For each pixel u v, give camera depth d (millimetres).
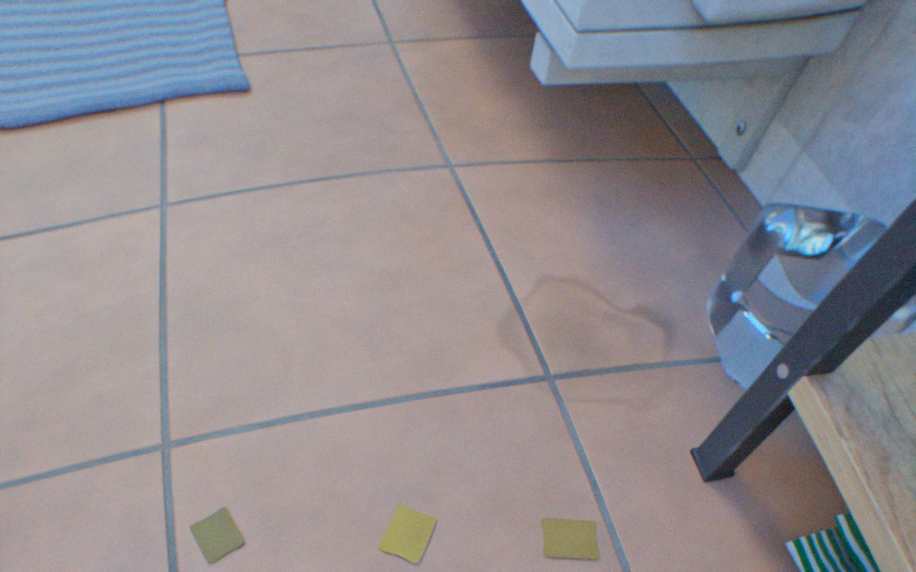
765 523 444
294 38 699
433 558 418
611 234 564
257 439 447
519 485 443
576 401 476
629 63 414
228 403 459
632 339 507
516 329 502
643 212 584
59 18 680
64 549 407
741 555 432
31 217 543
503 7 761
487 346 493
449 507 433
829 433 316
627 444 463
